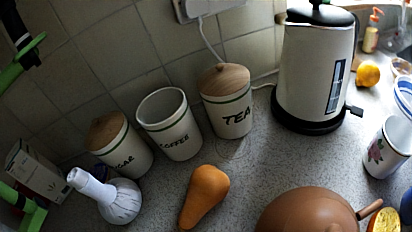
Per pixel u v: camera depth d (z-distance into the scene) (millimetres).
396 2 362
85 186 217
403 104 193
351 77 376
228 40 379
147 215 293
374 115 282
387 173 179
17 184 319
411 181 157
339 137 286
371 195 192
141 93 408
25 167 265
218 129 349
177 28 330
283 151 309
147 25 309
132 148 315
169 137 296
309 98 268
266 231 159
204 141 379
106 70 342
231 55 408
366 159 222
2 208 455
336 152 269
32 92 302
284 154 304
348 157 253
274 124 356
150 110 348
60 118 375
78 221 309
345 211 120
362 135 268
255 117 384
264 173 292
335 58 205
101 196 242
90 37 285
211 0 281
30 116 335
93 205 333
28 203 177
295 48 236
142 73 375
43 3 201
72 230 294
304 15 208
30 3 186
